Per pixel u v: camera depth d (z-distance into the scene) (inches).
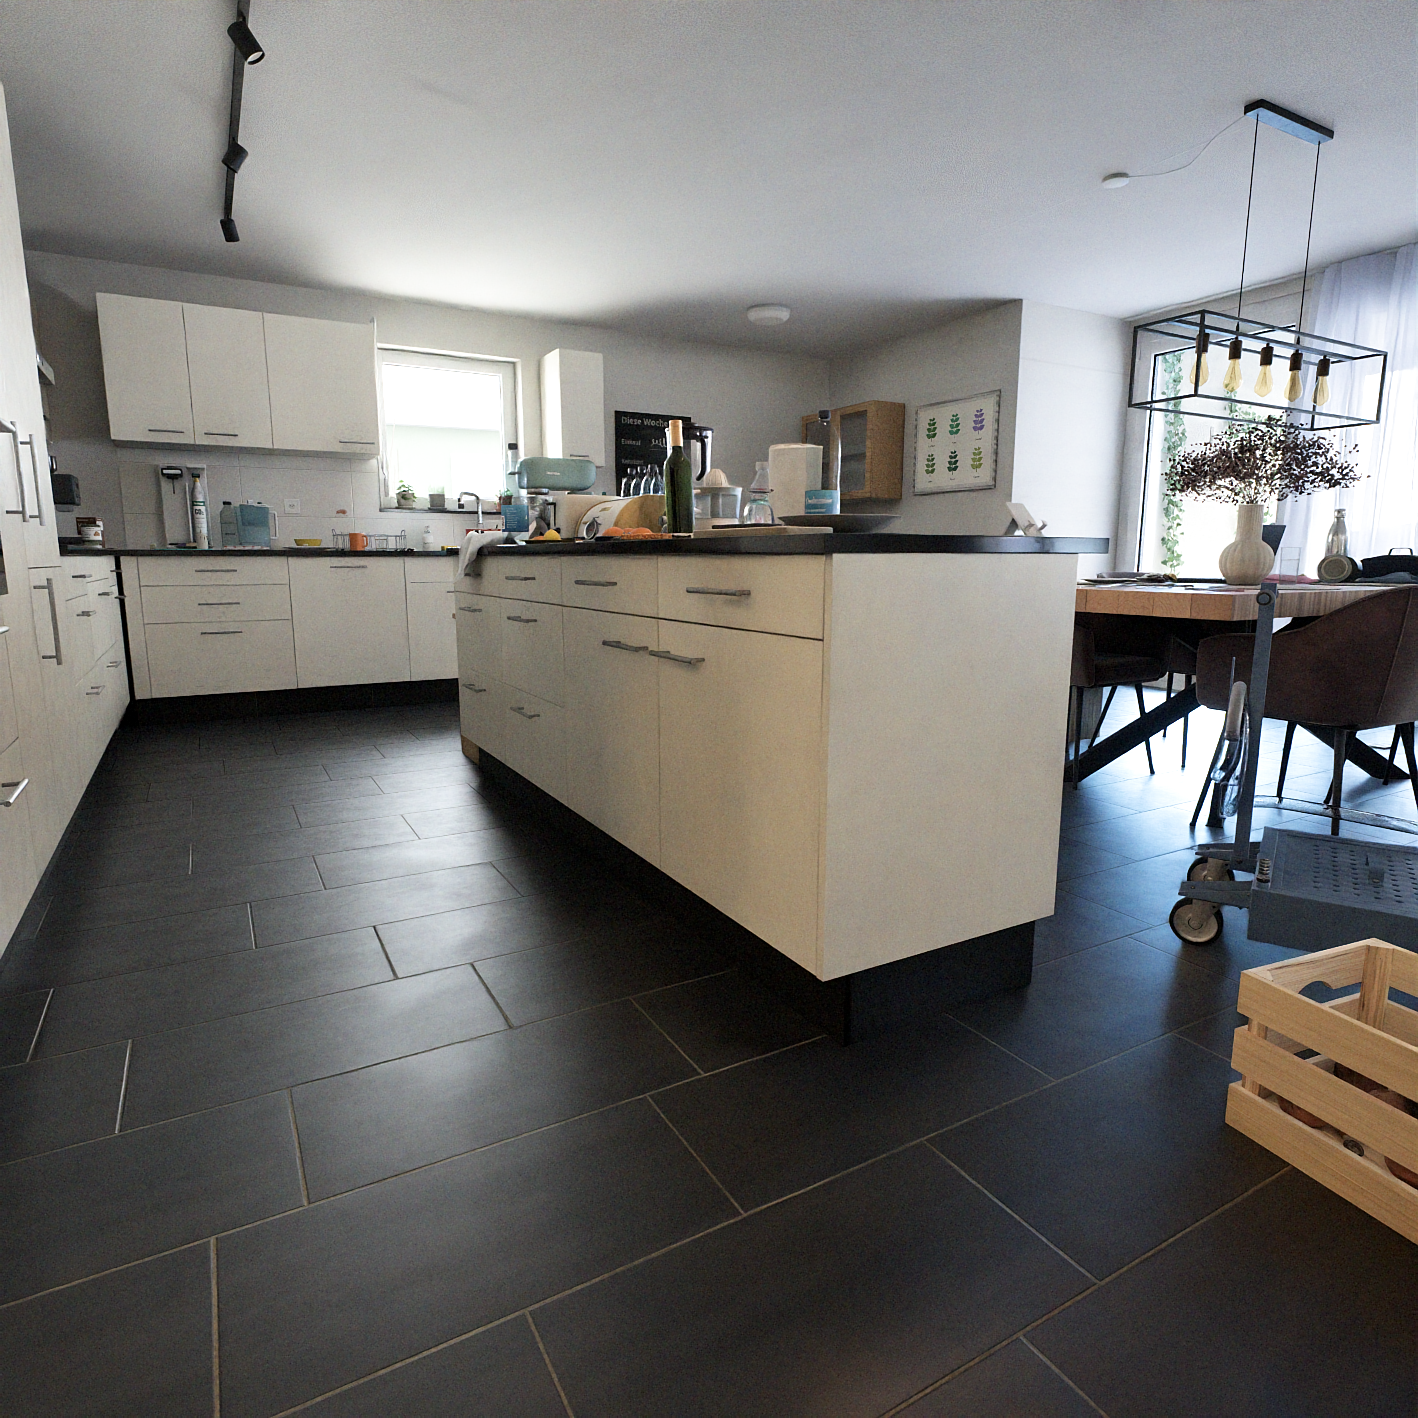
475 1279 41.96
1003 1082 57.72
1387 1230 45.03
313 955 76.09
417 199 150.96
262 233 166.83
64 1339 38.73
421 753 154.48
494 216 158.47
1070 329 218.02
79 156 134.80
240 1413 35.39
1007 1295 41.06
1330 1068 56.26
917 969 64.39
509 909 86.05
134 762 147.63
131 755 152.84
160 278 187.09
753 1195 47.49
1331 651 96.03
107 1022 65.12
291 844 105.50
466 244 172.66
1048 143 130.46
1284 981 53.03
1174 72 111.36
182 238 169.46
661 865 79.52
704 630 69.07
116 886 92.03
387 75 112.11
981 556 60.49
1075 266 185.59
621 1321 39.65
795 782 59.82
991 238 169.32
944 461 234.07
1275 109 119.30
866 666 56.85
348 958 75.53
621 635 83.05
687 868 75.04
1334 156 134.66
